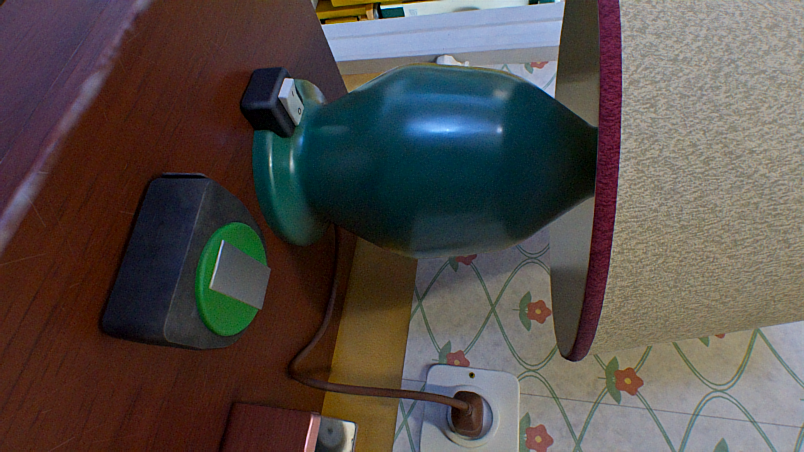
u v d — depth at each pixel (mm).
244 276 217
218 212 203
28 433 159
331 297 417
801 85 180
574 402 384
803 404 350
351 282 486
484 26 607
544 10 593
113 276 192
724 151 179
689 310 212
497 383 400
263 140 288
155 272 183
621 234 188
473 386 399
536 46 562
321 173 294
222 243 200
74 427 176
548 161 260
